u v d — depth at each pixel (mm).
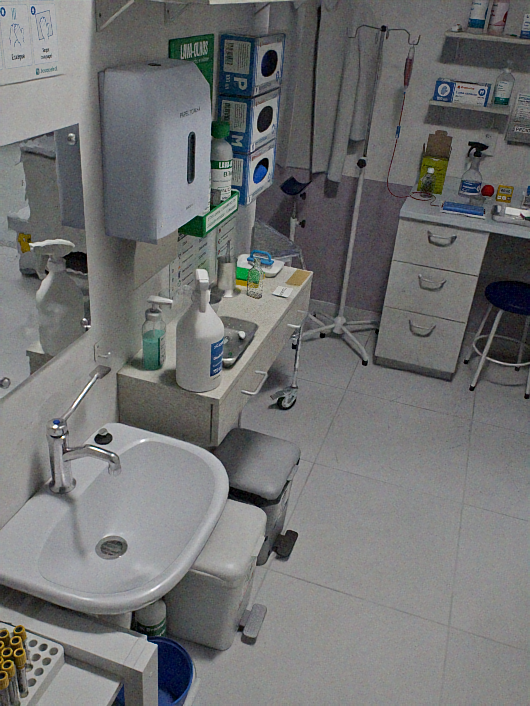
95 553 1265
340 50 3174
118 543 1297
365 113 3279
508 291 3160
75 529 1221
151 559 1210
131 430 1401
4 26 886
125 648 1016
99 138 1167
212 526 1189
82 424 1342
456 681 1923
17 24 909
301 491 2576
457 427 3026
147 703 1044
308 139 3454
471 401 3225
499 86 2978
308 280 1959
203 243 1747
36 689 953
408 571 2267
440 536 2422
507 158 3200
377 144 3363
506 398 3273
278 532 2312
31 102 974
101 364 1362
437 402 3194
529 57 2981
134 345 1490
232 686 1857
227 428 1487
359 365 3441
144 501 1353
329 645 1994
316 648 1982
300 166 3536
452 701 1869
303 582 2192
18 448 1144
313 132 3350
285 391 2992
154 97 1113
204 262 1784
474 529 2467
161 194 1193
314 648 1981
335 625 2057
